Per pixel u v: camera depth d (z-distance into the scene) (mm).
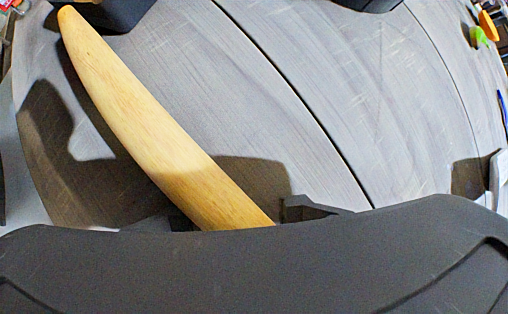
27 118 82
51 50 82
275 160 115
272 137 114
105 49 64
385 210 59
